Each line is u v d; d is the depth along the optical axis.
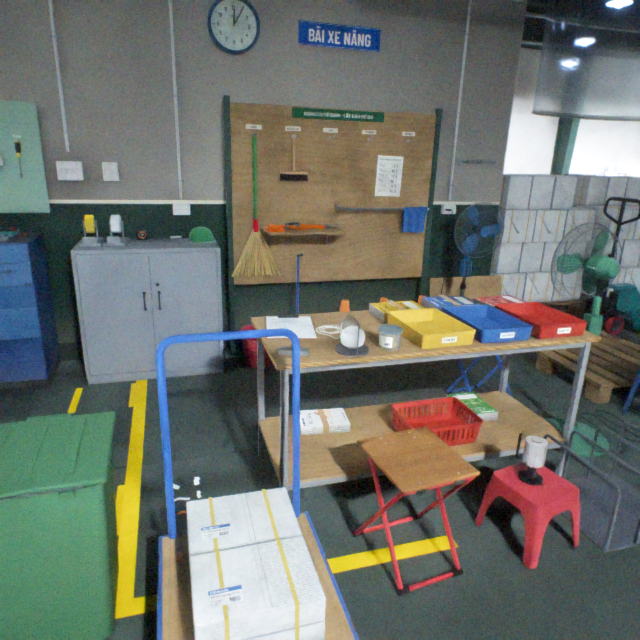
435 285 4.402
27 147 3.220
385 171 3.866
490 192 4.296
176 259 3.270
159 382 1.628
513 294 5.023
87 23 3.142
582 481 2.491
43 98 3.196
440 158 4.074
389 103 3.823
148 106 3.375
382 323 2.384
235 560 1.478
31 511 1.392
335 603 1.538
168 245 3.342
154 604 1.749
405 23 3.679
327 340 2.143
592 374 3.421
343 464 2.207
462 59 3.878
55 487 1.374
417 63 3.791
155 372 3.460
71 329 3.671
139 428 2.852
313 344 2.093
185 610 1.499
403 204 3.991
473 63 3.912
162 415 1.657
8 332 3.125
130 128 3.384
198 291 3.374
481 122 4.079
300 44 3.520
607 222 5.180
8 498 1.338
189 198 3.626
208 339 1.640
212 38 3.332
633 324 4.644
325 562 1.697
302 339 2.146
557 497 1.961
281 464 2.041
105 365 3.349
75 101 3.249
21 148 3.212
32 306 3.118
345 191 3.826
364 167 3.811
